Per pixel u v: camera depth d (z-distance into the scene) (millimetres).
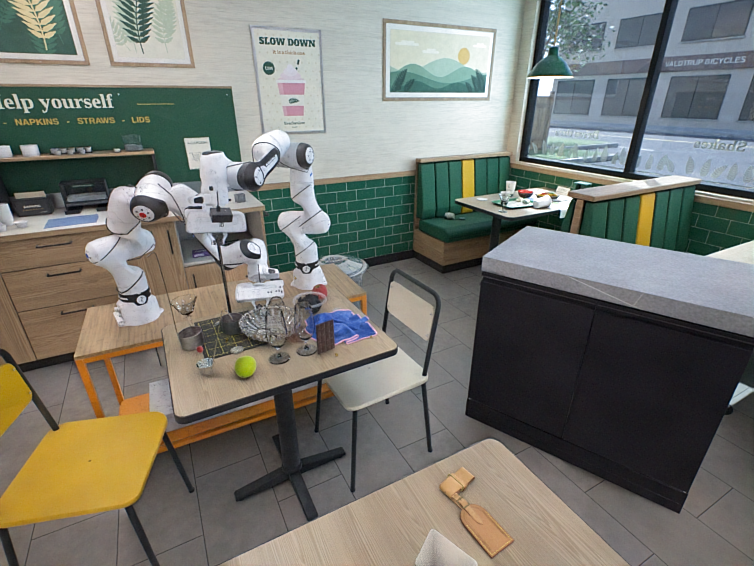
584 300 1629
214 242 1459
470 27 3730
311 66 3209
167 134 2905
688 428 1558
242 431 2119
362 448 2015
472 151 4270
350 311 1706
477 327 1979
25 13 2365
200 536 1612
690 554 1547
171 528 1642
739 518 1679
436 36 3610
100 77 2631
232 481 1843
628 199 2609
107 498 1249
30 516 1194
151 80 2763
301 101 3270
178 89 2837
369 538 841
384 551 817
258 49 2993
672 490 1676
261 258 1772
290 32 3051
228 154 3143
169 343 1510
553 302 1709
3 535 1213
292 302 1701
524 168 4301
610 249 1909
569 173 3849
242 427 2144
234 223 1471
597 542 834
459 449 2009
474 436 2086
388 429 2131
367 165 3757
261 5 2904
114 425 1529
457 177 4152
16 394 1364
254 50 2980
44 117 2559
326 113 3404
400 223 4162
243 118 3118
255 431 2119
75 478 1322
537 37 3931
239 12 2857
